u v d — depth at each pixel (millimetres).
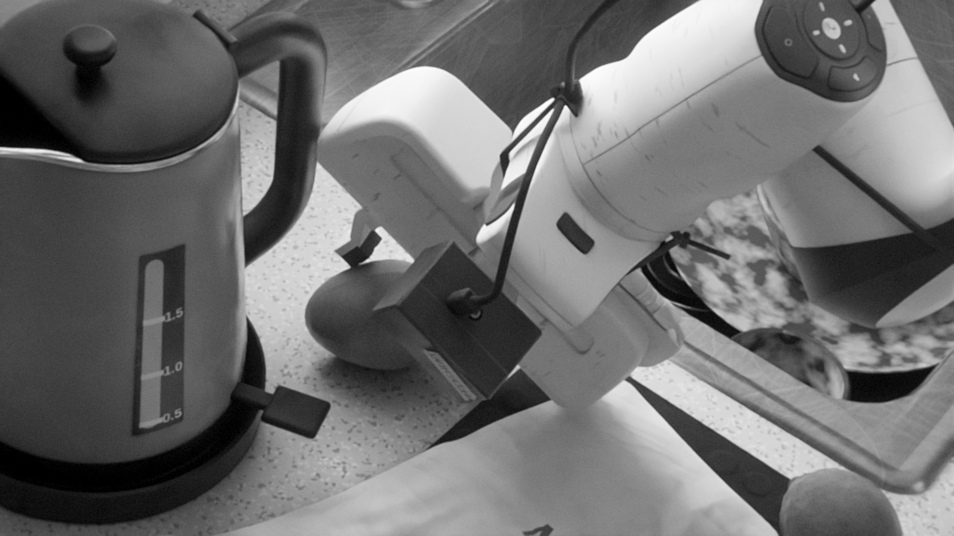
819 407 1350
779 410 1342
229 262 1180
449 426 1301
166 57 1134
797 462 1321
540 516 1256
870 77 1106
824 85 1091
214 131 1115
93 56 1100
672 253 1652
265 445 1271
